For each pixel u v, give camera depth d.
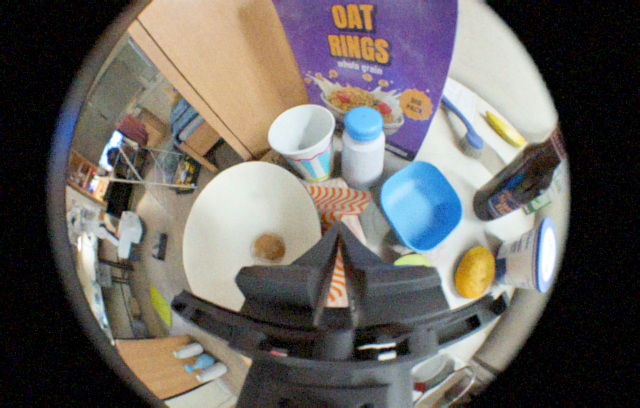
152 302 1.075
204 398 0.321
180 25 0.078
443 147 0.213
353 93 0.179
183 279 1.082
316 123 0.213
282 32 0.179
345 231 0.101
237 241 0.223
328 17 0.093
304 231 0.169
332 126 0.165
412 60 0.093
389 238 0.193
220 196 0.206
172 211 1.433
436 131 0.227
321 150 0.176
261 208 0.221
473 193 0.171
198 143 1.103
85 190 1.034
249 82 0.220
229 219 0.219
